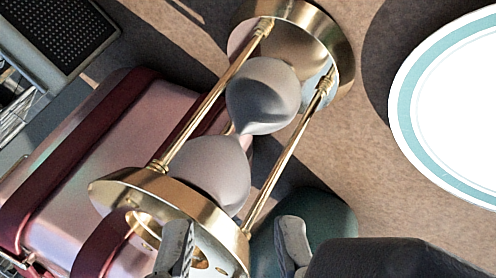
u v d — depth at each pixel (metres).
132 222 0.260
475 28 0.241
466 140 0.312
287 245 0.175
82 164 0.361
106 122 0.379
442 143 0.320
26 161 0.366
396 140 0.330
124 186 0.212
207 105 0.261
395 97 0.302
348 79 0.316
